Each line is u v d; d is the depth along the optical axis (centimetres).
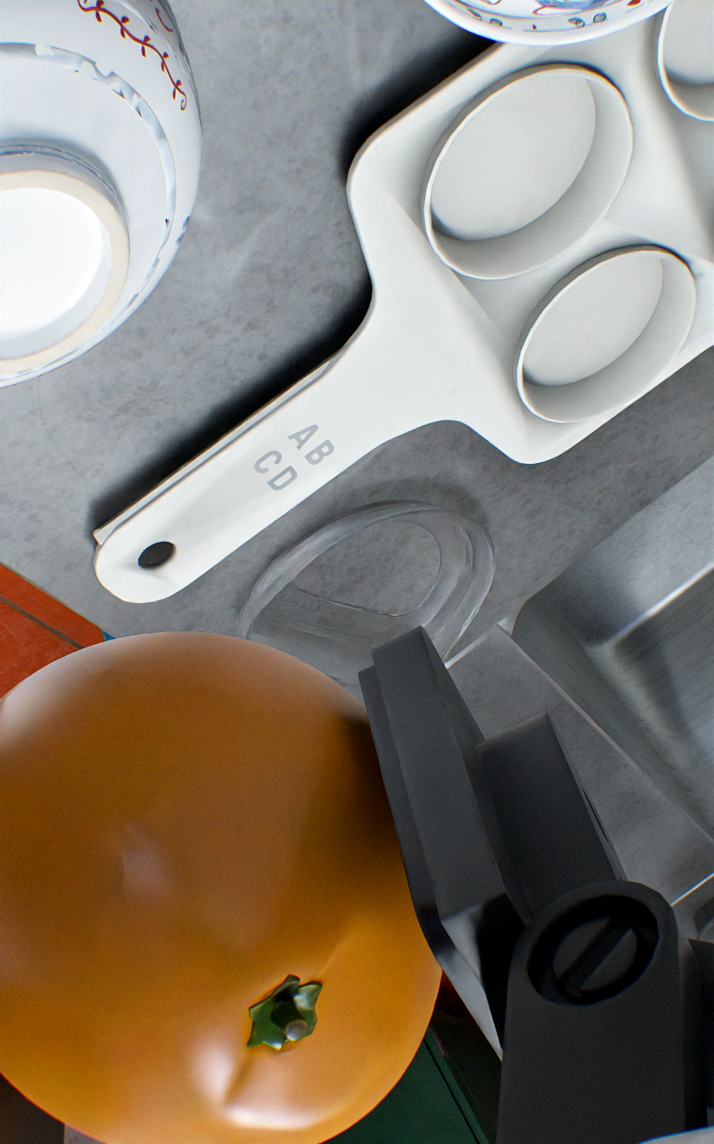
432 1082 276.1
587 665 96.4
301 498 50.0
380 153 41.3
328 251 45.0
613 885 10.2
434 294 46.1
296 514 52.8
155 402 46.2
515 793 12.4
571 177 46.8
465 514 57.1
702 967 10.0
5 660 183.3
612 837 83.9
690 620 103.3
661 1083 8.7
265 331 46.2
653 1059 8.9
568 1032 9.4
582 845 11.5
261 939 11.9
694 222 48.9
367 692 13.3
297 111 40.9
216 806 12.1
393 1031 12.7
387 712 12.7
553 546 61.1
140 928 11.7
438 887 10.7
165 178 31.6
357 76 41.0
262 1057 12.1
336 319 47.1
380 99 41.9
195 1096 12.0
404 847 11.4
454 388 49.5
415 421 49.8
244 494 48.6
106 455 46.9
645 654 103.9
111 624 52.5
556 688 69.5
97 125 29.5
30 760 12.5
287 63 39.7
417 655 13.2
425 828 11.3
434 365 48.3
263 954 11.8
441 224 45.8
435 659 13.5
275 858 12.1
